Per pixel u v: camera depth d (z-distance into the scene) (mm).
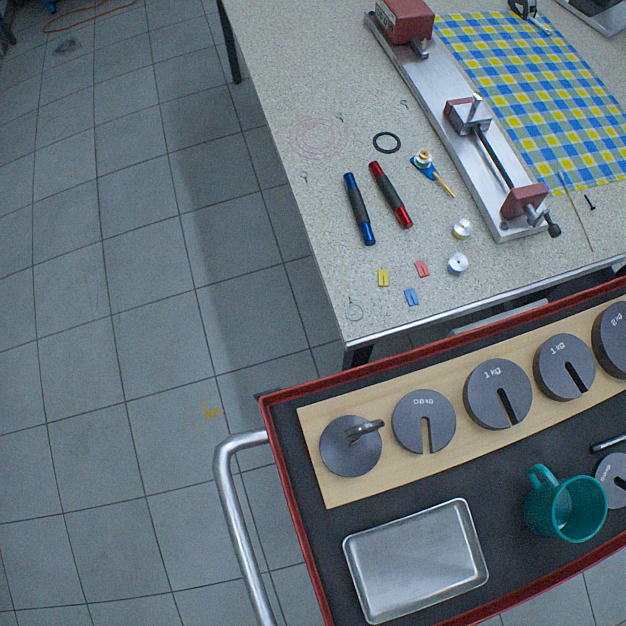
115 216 1650
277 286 1523
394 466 557
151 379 1437
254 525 1278
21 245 1637
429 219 676
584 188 688
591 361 564
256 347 1457
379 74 784
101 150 1769
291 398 606
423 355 616
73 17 2177
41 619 1171
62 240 1630
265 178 1670
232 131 1756
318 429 577
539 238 659
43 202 1699
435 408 564
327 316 1481
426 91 738
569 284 1339
